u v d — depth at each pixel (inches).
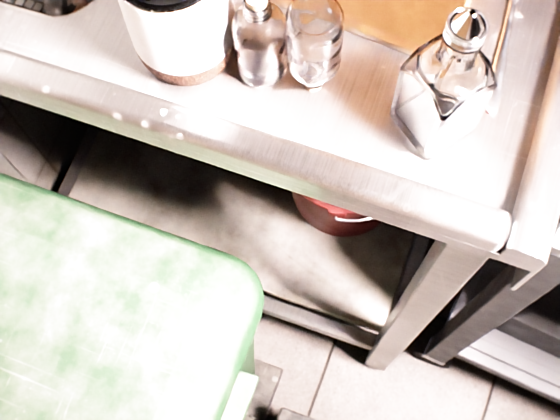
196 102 23.75
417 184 21.85
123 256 32.07
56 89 23.11
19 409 30.14
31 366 30.65
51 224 32.66
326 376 55.22
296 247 49.85
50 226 32.60
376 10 22.48
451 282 27.83
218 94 23.81
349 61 24.01
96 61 24.31
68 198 33.76
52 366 30.63
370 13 22.76
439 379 54.87
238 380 31.26
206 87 23.89
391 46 23.95
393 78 23.79
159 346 30.75
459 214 21.50
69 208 33.11
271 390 53.88
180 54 21.72
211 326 31.14
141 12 19.91
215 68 23.18
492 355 46.72
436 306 31.81
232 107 23.66
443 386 54.71
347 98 23.63
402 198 21.69
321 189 22.29
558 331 43.06
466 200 21.66
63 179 56.31
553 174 21.77
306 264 49.49
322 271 49.32
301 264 49.50
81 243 32.27
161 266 31.93
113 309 31.26
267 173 22.67
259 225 50.37
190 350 30.76
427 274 27.99
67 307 31.34
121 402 30.12
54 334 31.02
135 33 21.41
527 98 23.45
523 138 23.06
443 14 21.21
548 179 21.72
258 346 56.03
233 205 50.84
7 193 33.33
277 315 49.31
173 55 21.76
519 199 21.87
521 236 21.25
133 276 31.65
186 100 23.78
